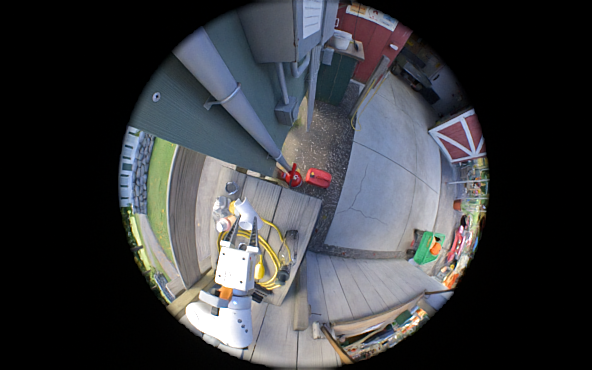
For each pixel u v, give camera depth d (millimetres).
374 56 707
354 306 408
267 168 565
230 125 206
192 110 91
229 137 220
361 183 1307
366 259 1212
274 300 354
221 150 209
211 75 62
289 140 1344
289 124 486
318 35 124
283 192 387
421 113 1412
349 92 1400
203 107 110
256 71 178
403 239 1252
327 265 991
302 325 223
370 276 799
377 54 639
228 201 384
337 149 1338
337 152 1328
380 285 618
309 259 1050
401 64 931
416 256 880
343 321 279
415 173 1317
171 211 166
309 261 1010
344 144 1342
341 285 674
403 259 1142
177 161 175
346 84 902
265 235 378
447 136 905
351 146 1341
